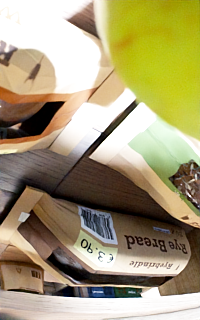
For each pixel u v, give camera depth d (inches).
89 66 8.54
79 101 10.30
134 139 13.26
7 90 6.48
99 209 16.79
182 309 13.39
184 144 12.33
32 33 6.26
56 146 12.63
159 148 12.86
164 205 13.75
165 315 12.40
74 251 14.90
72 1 8.86
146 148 13.21
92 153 13.45
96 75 9.53
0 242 18.32
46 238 15.43
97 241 14.95
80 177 15.29
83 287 78.31
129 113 12.47
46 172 14.51
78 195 16.31
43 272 22.24
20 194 14.63
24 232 16.13
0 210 15.87
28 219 15.69
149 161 13.24
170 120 2.12
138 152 13.37
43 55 6.56
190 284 20.83
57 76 7.45
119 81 11.00
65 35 7.37
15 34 5.97
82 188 15.95
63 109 9.46
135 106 12.27
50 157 13.86
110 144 13.25
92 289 95.35
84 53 8.04
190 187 12.65
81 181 15.53
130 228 17.01
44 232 15.32
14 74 6.29
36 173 14.41
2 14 5.78
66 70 7.63
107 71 10.04
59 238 15.01
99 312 9.66
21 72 6.34
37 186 15.10
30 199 14.76
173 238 19.02
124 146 13.56
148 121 12.69
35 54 6.39
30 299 8.42
